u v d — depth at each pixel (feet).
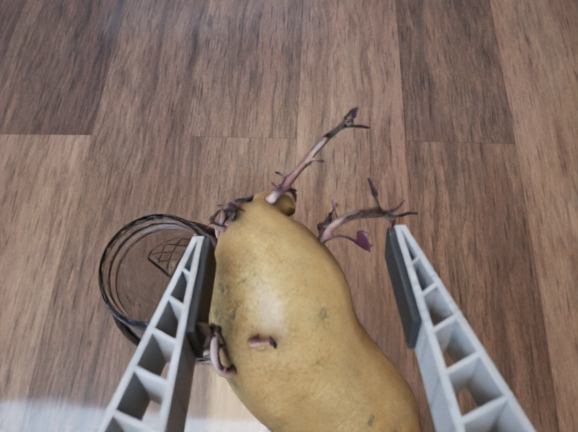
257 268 0.426
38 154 1.640
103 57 1.802
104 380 1.320
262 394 0.424
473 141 1.562
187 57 1.777
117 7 1.907
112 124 1.672
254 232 0.445
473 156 1.540
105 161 1.612
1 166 1.629
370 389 0.454
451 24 1.771
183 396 0.310
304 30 1.798
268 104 1.668
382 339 1.324
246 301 0.422
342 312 0.442
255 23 1.826
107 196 1.557
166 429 0.269
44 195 1.572
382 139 1.584
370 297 1.374
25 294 1.436
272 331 0.412
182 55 1.782
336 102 1.655
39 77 1.782
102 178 1.585
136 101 1.707
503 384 0.272
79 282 1.442
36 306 1.418
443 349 0.337
